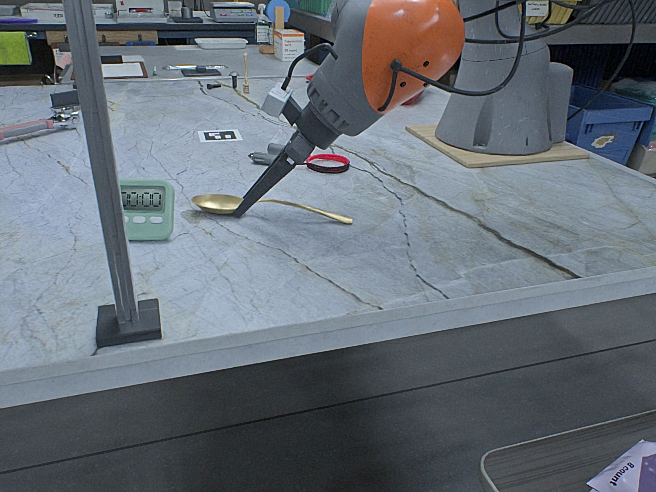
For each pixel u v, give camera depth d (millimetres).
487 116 1085
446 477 1515
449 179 982
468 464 1557
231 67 1987
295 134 761
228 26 3376
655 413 707
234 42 2373
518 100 1061
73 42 430
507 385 1857
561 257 726
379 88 680
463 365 1945
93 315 580
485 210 861
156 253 706
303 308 602
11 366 505
